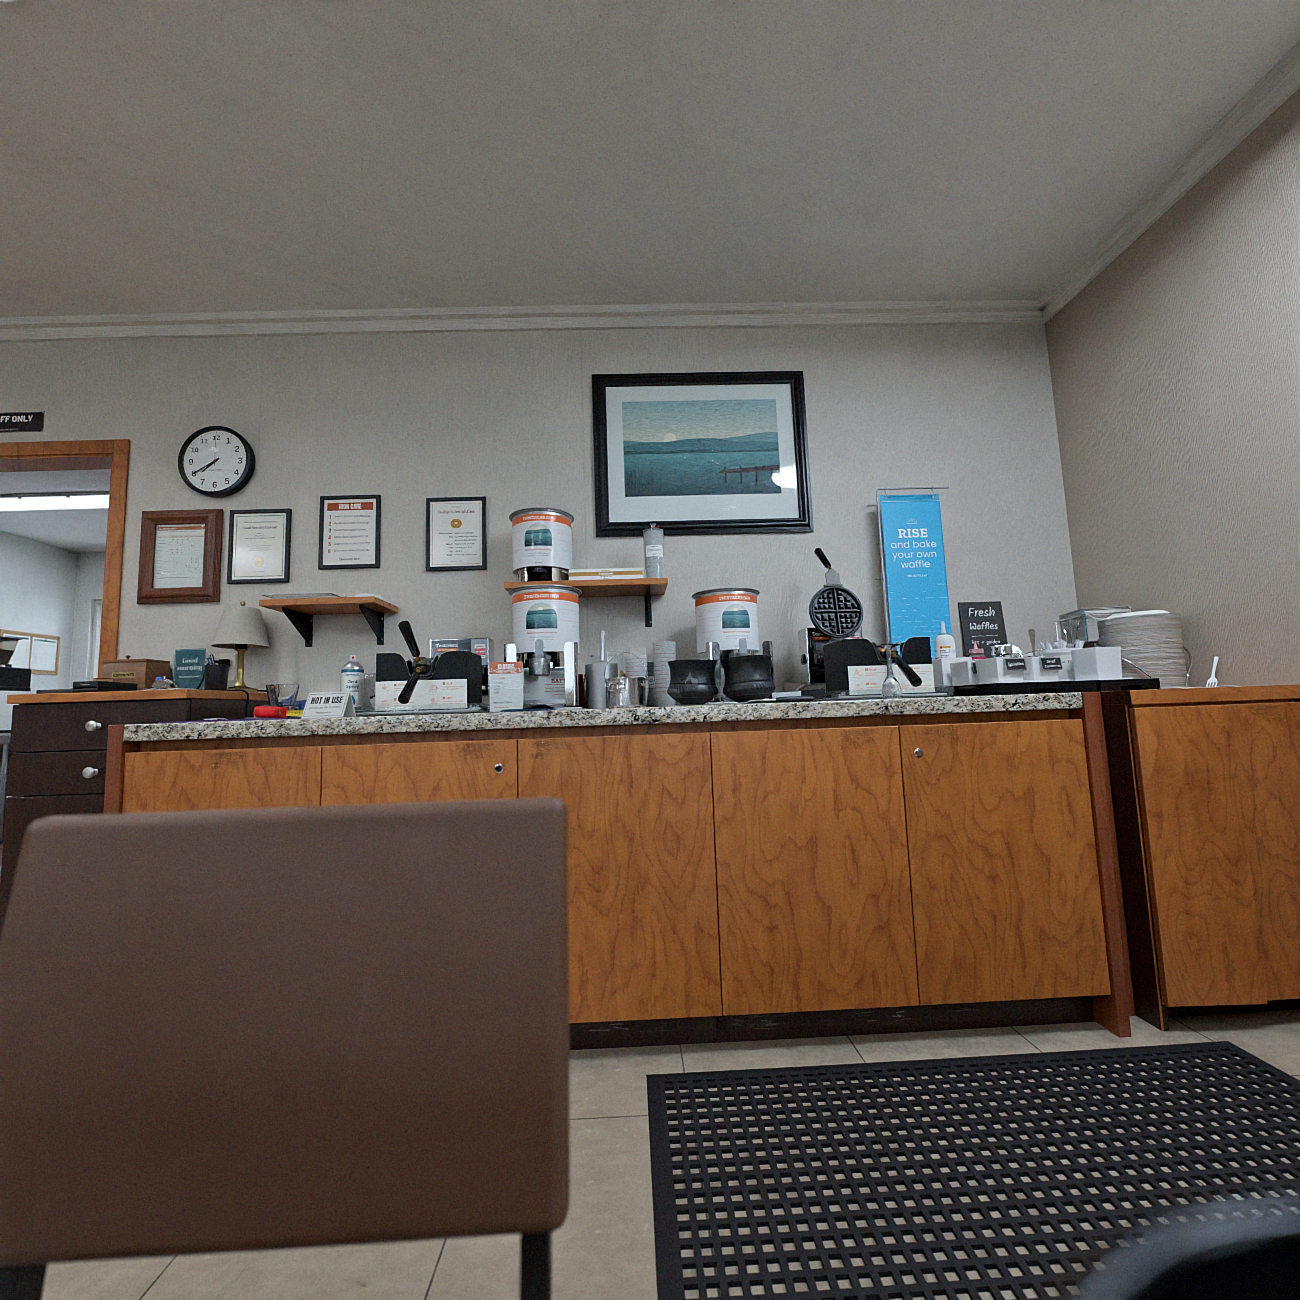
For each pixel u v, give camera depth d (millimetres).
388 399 2458
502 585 2387
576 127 1717
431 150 1771
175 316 2426
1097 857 1558
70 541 5043
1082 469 2387
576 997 1486
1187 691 1596
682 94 1633
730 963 1504
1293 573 1638
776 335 2532
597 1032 1545
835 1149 1150
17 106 1590
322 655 2340
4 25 1402
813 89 1631
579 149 1785
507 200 1956
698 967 1502
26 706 1855
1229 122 1719
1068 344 2437
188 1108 354
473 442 2448
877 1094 1308
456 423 2454
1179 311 1946
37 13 1382
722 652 2058
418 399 2461
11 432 2400
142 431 2417
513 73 1564
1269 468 1690
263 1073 361
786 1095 1329
